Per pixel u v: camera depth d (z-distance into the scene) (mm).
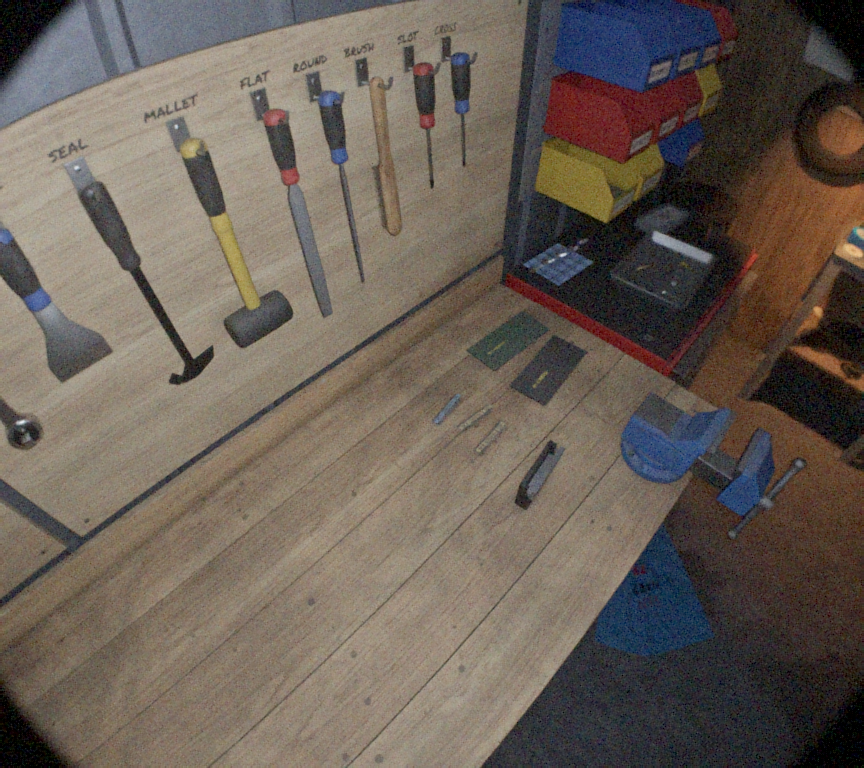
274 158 654
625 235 1550
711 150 2043
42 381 570
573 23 906
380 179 771
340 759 657
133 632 769
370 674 739
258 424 955
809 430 2094
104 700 692
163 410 751
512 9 808
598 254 1478
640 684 1454
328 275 862
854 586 1604
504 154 1049
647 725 1372
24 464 605
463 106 797
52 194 467
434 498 943
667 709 1399
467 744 671
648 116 1039
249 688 720
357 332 1017
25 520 648
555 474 975
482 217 1126
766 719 1343
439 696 717
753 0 1526
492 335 1237
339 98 622
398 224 839
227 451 923
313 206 752
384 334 1122
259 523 910
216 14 514
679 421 921
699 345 1297
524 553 869
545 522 907
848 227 1679
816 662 1442
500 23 809
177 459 831
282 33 555
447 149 906
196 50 502
